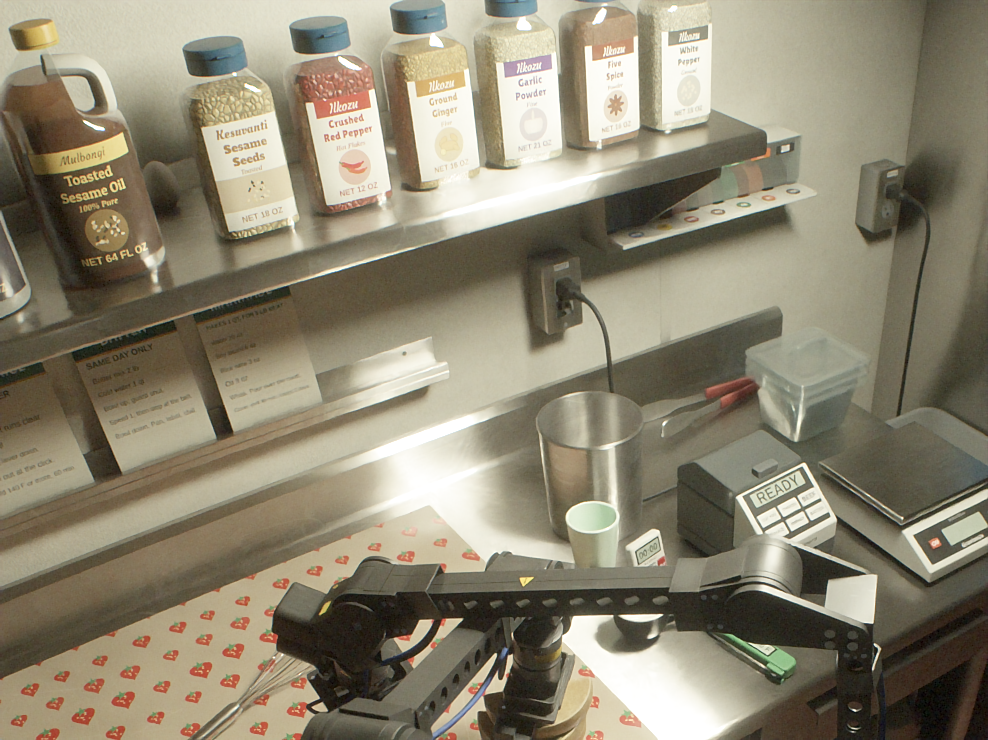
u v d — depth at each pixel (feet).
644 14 4.385
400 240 4.032
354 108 3.830
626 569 3.281
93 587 5.049
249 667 4.939
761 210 5.714
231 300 3.787
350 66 3.755
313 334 5.067
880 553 5.537
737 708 4.776
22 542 4.803
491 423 5.897
